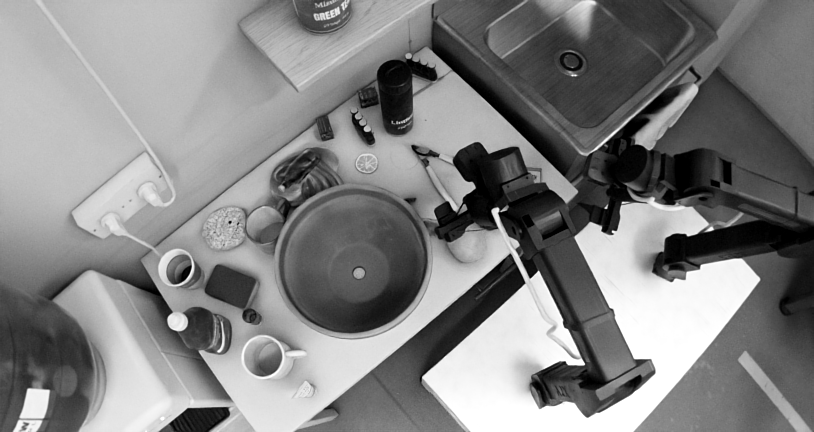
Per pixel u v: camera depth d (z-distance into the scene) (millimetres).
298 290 959
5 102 569
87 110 686
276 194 1069
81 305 846
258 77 909
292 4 772
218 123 931
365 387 1702
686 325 1054
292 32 754
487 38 1160
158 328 991
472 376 1042
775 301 1727
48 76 593
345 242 1048
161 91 768
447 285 1031
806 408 1593
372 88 1137
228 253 1066
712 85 2024
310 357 995
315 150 1086
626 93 1234
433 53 1202
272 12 769
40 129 645
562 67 1262
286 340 1007
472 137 1129
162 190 904
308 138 1142
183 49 734
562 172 1131
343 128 1147
